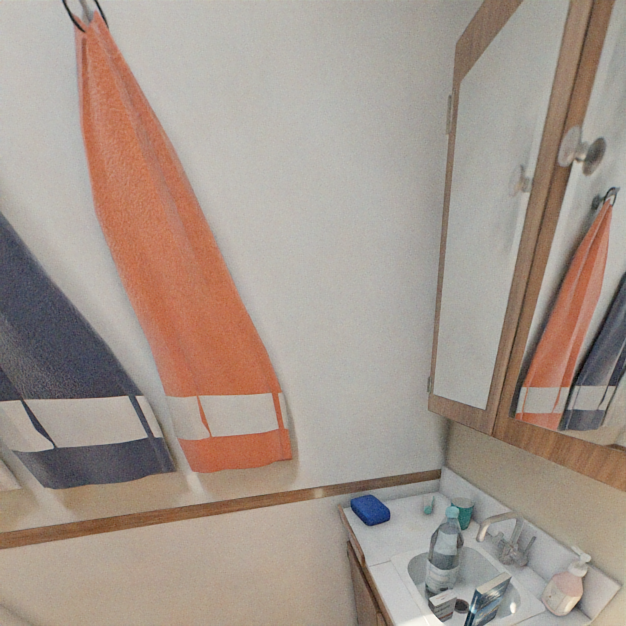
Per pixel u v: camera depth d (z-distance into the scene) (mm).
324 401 747
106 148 384
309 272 585
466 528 887
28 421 504
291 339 639
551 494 636
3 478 541
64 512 657
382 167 539
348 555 1086
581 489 566
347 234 574
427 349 777
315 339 658
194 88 415
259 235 526
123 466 593
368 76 471
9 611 732
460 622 734
